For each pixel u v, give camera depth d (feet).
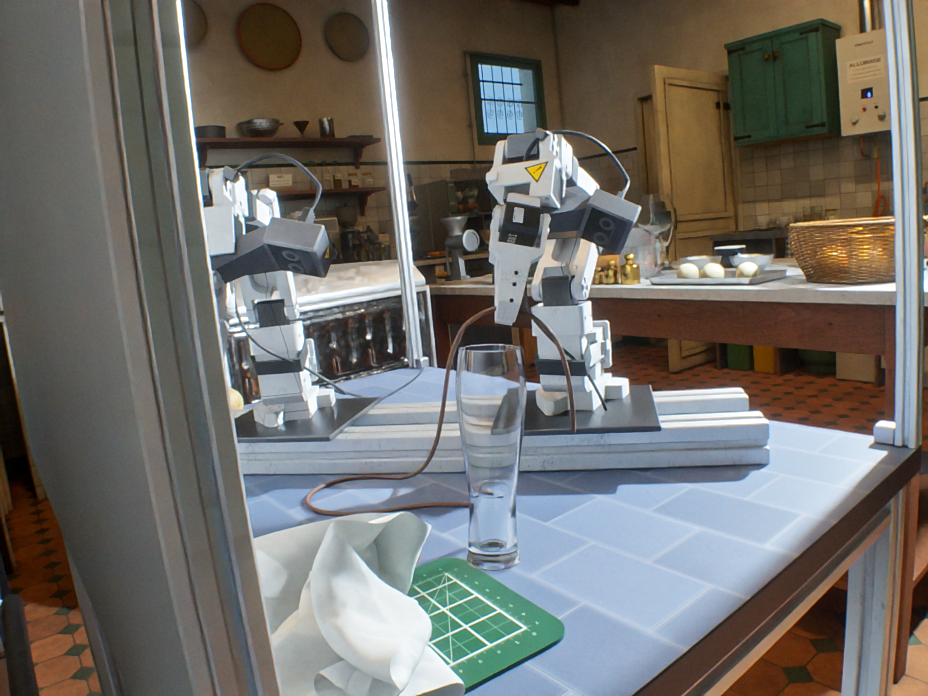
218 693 0.610
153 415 0.563
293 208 14.231
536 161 1.789
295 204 14.254
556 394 2.243
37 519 9.022
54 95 0.668
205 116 12.941
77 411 0.928
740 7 14.303
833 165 13.366
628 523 1.666
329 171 14.700
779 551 1.436
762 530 1.544
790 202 14.254
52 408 1.310
